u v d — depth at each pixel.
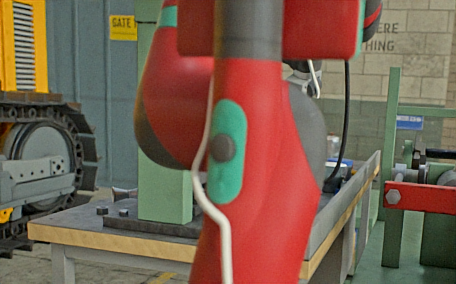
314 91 1.304
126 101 6.200
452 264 1.526
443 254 1.528
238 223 0.606
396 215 1.481
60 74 6.376
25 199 3.955
